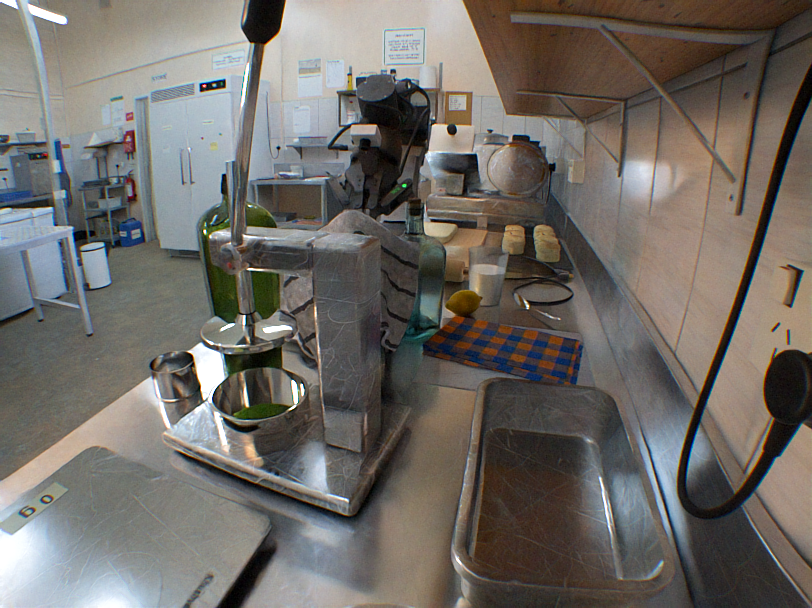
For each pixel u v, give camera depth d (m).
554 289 0.968
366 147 0.546
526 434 0.470
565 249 1.363
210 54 4.345
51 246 3.199
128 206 5.424
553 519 0.349
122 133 5.071
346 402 0.384
